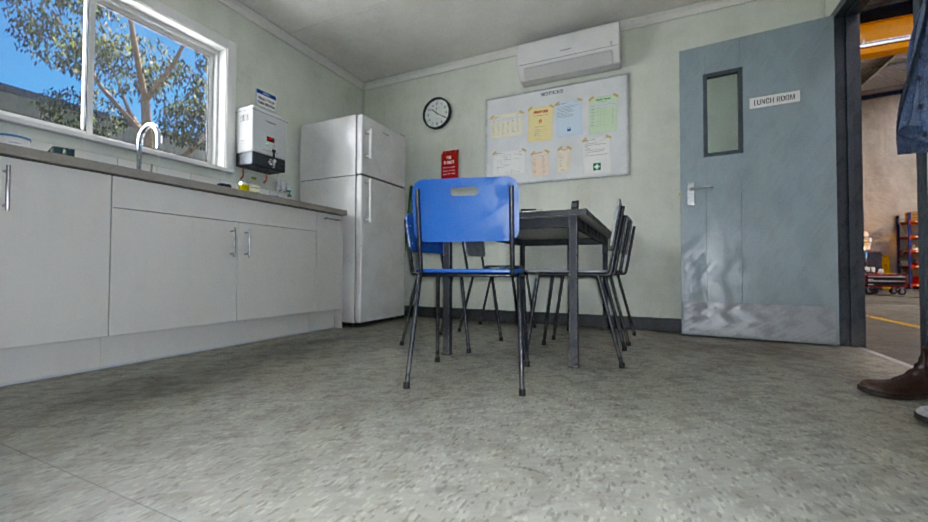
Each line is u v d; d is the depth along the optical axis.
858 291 2.443
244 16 3.047
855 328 2.434
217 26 2.863
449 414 1.268
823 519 0.738
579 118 3.328
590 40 3.123
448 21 3.189
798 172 2.550
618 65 3.158
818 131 2.505
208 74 2.919
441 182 1.548
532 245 3.370
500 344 2.472
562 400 1.409
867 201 11.450
